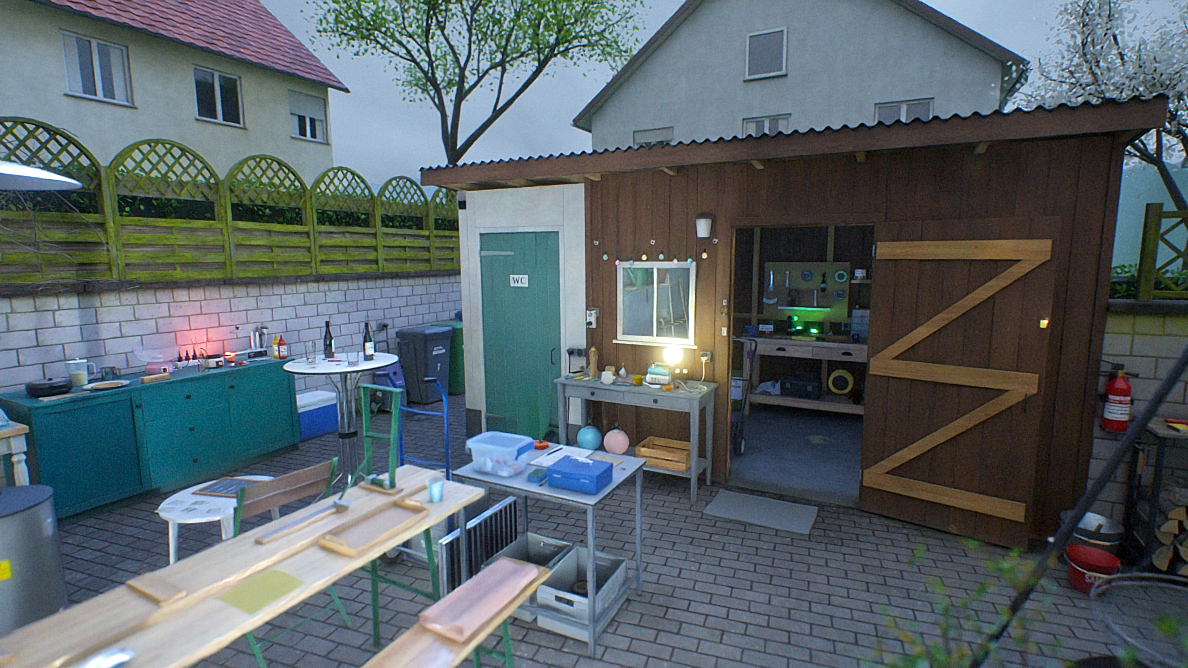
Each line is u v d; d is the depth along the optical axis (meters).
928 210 3.590
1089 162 3.206
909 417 3.688
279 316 5.634
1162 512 3.018
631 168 4.094
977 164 3.445
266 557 1.894
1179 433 2.899
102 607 1.629
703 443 4.476
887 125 3.320
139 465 4.139
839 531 3.670
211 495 3.018
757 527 3.727
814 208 3.894
